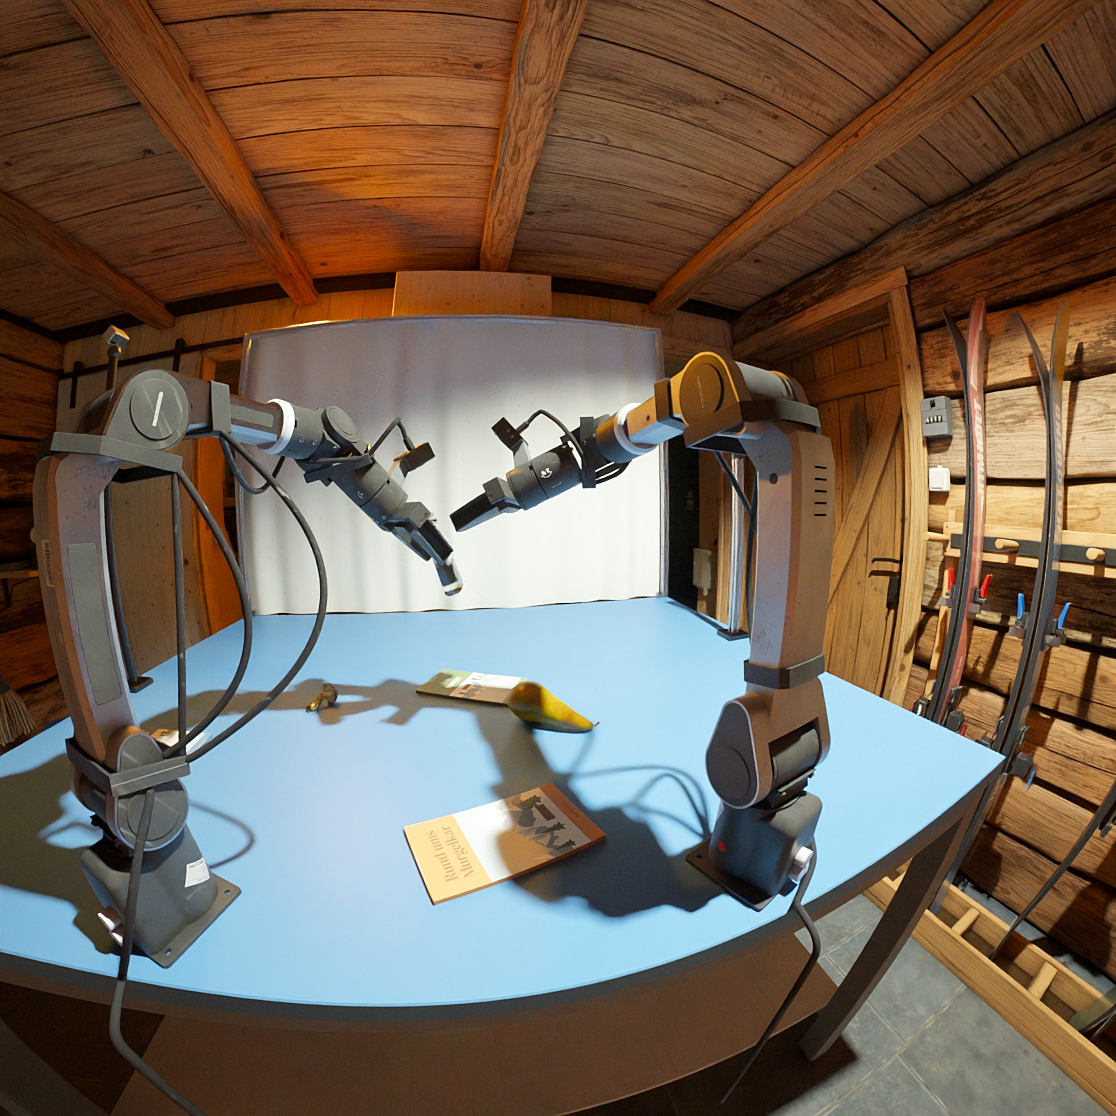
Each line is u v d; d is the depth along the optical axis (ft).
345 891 0.818
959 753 1.150
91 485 0.525
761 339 5.700
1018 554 2.191
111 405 0.528
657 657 2.757
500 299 4.226
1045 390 1.707
